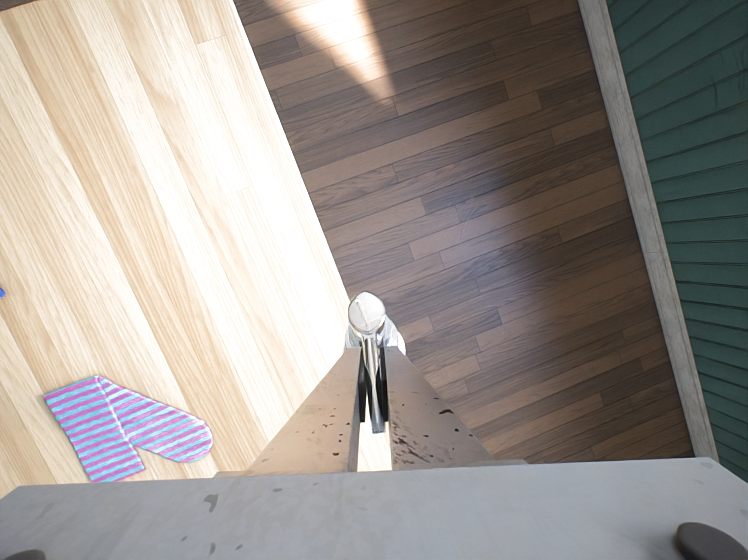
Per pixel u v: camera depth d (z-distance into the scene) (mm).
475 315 1461
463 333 1463
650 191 1387
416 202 1383
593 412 1576
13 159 455
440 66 1340
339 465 73
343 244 1366
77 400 489
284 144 493
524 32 1364
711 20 1006
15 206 461
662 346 1582
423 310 1432
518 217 1439
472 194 1406
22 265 470
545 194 1442
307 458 76
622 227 1499
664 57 1159
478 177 1402
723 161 1106
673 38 1113
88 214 473
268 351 520
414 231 1394
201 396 516
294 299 517
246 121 484
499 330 1481
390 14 1299
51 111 455
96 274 482
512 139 1402
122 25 454
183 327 502
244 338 514
